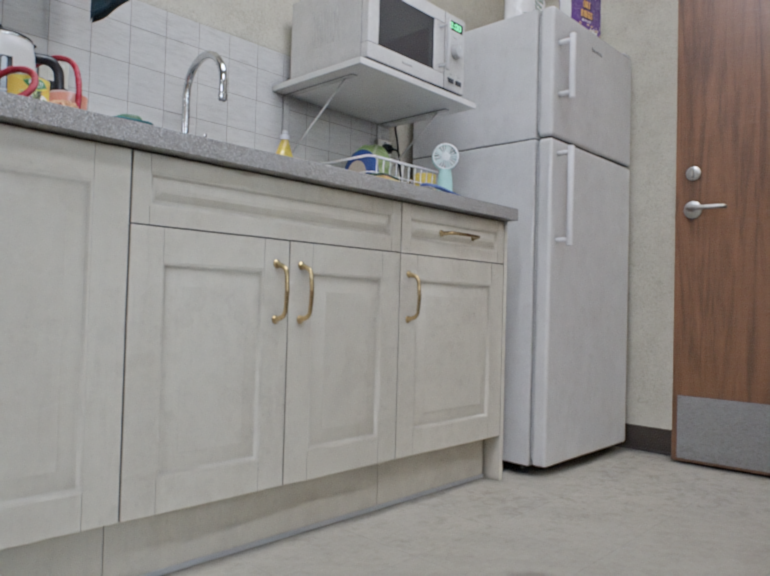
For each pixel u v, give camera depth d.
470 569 1.448
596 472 2.333
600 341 2.515
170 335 1.325
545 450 2.216
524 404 2.271
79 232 1.194
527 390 2.266
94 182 1.207
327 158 2.378
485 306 2.138
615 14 2.868
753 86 2.381
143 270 1.276
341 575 1.397
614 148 2.604
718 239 2.440
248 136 2.128
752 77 2.384
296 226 1.555
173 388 1.328
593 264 2.470
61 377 1.167
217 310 1.399
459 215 2.023
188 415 1.349
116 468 1.238
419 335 1.894
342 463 1.665
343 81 2.040
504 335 2.208
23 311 1.120
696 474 2.340
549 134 2.250
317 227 1.604
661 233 2.697
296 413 1.556
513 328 2.313
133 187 1.261
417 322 1.890
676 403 2.516
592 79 2.462
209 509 1.458
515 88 2.345
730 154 2.424
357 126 2.489
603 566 1.483
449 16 2.236
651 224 2.727
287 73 2.244
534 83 2.293
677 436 2.508
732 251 2.407
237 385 1.436
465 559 1.504
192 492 1.355
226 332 1.416
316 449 1.602
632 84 2.805
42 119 1.103
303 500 1.656
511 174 2.343
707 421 2.440
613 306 2.600
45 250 1.146
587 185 2.433
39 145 1.137
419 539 1.624
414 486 1.970
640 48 2.786
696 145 2.504
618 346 2.635
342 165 2.432
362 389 1.718
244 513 1.526
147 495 1.283
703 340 2.461
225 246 1.412
